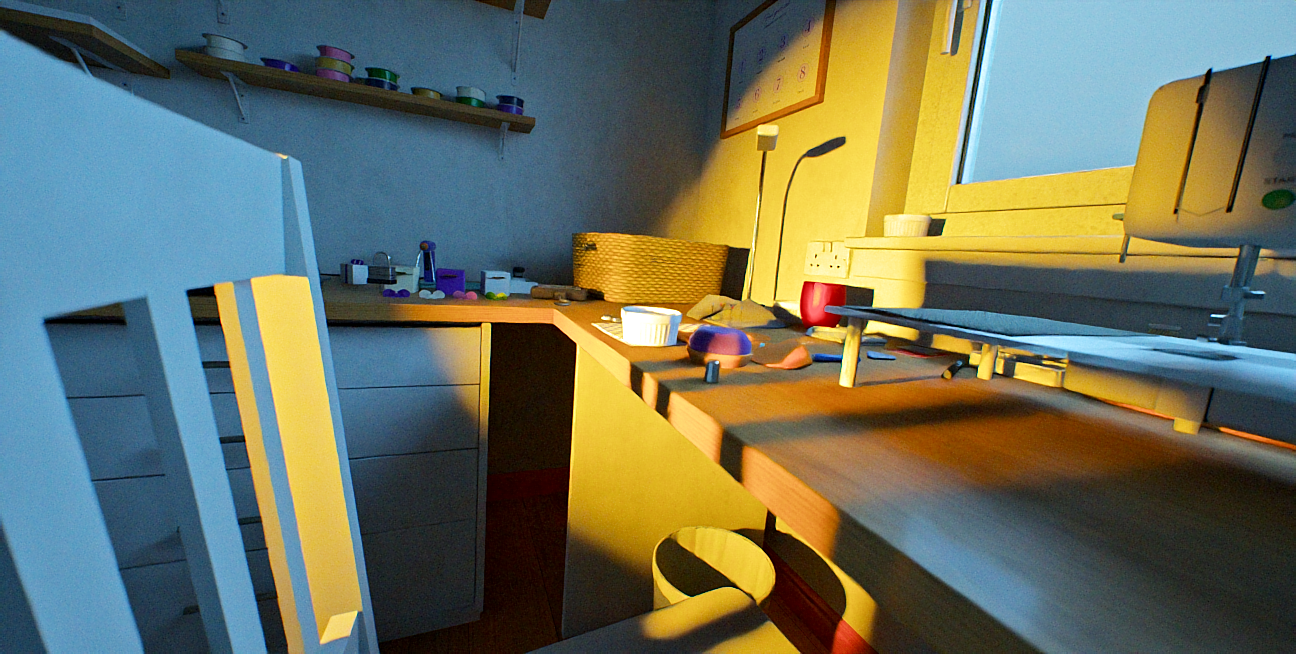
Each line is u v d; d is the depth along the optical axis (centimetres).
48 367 13.4
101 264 16.1
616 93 154.3
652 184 164.5
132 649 15.3
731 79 151.4
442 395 93.7
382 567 94.6
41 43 94.4
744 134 145.6
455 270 104.2
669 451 107.9
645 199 164.4
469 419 96.5
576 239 127.9
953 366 60.6
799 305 101.8
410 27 129.1
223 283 26.3
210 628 21.1
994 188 85.9
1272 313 50.4
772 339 78.5
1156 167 35.1
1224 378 24.5
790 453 31.2
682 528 102.9
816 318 92.0
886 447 33.7
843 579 106.2
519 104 135.5
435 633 103.7
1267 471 35.2
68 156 14.5
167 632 82.0
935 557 20.9
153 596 80.4
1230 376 24.9
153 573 79.9
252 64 108.4
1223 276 53.5
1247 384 23.8
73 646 13.1
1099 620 17.7
